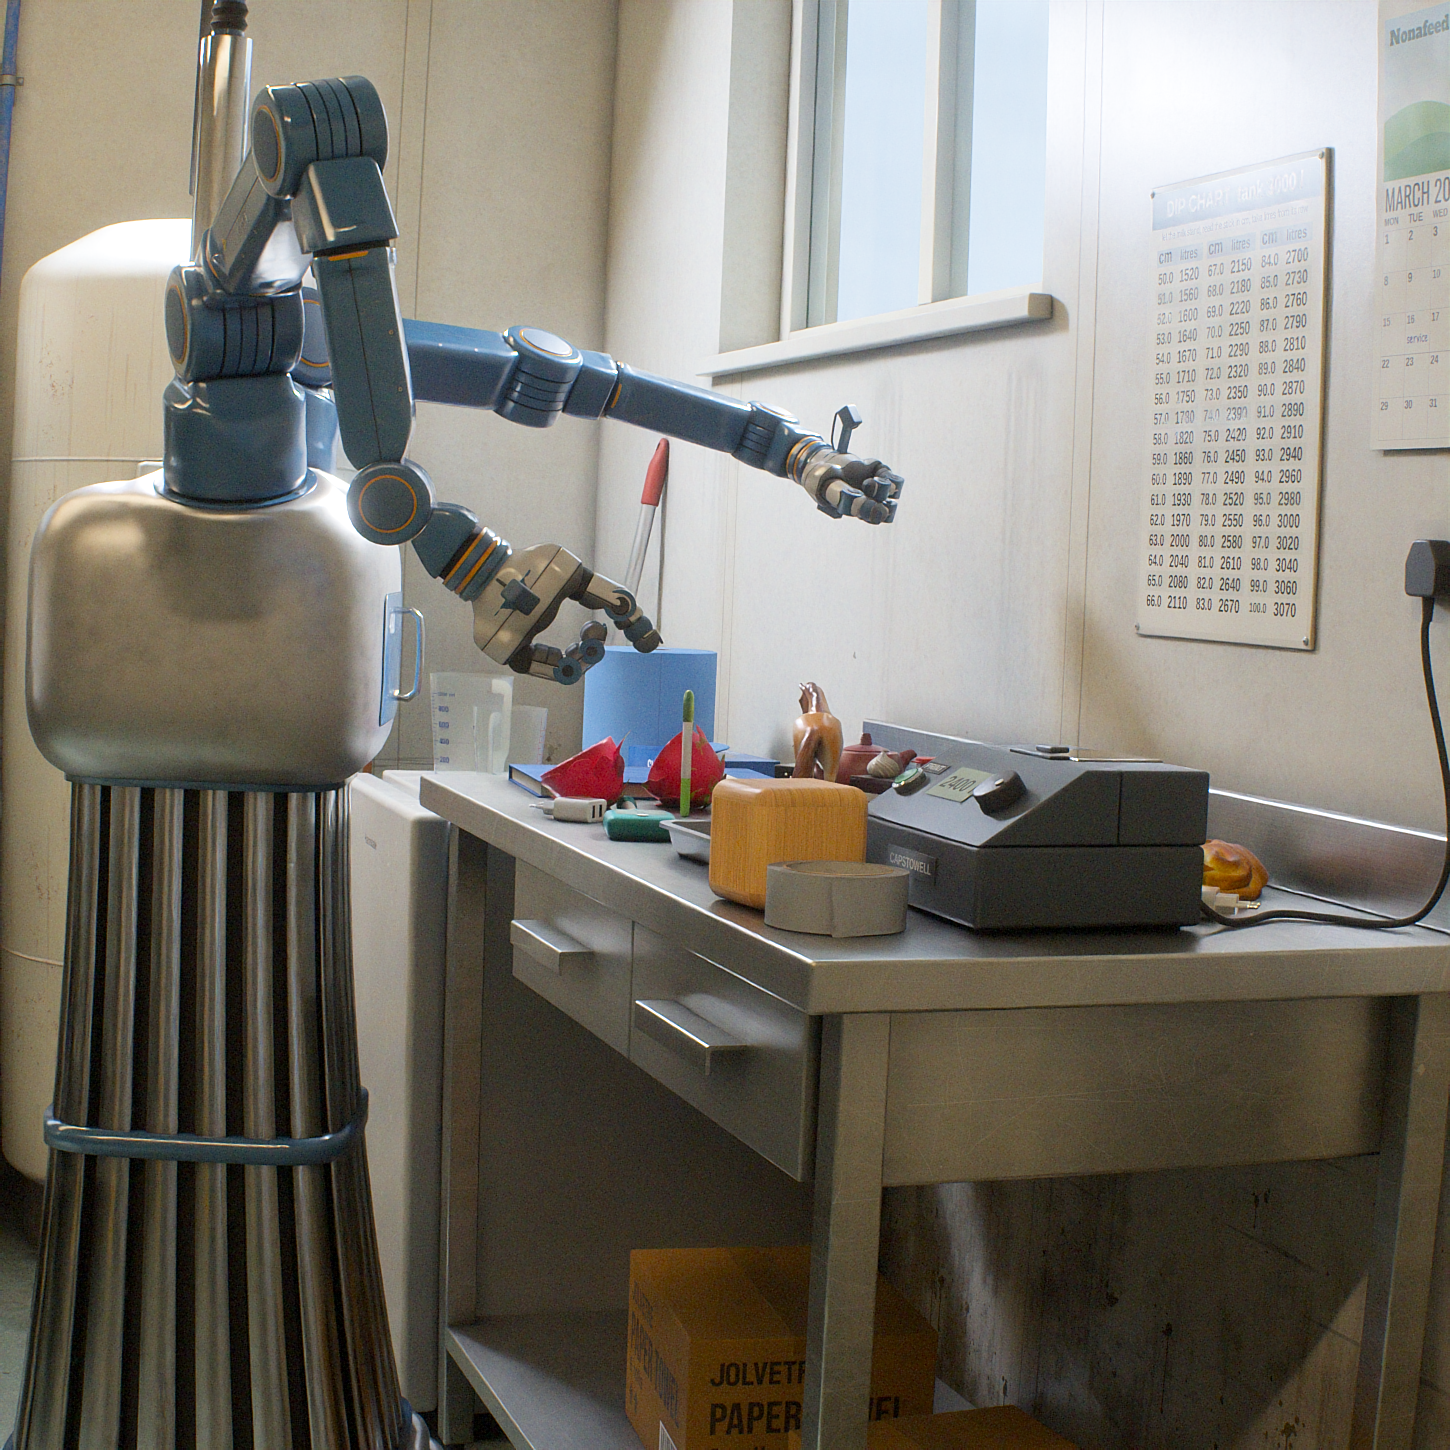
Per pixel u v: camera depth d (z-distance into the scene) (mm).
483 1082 3201
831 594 3488
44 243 4314
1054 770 1980
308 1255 2388
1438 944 1945
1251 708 2391
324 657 2322
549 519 4643
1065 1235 2746
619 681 3576
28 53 4274
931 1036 1875
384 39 4473
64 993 2401
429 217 4527
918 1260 3143
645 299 4387
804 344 3520
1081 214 2752
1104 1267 2653
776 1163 1905
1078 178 2759
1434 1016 1971
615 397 2900
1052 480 2821
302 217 1972
